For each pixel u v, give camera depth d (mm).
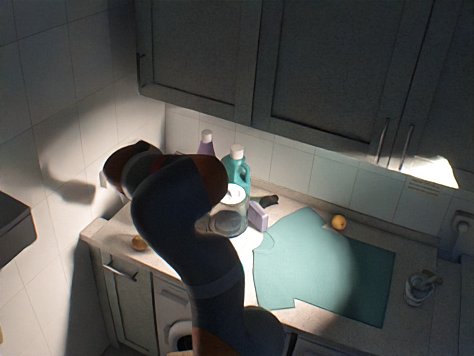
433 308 1473
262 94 1426
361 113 1321
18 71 1202
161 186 810
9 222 1091
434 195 1689
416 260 1691
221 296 845
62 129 1438
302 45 1306
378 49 1220
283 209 1900
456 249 1750
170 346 1735
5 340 1349
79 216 1639
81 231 1664
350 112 1334
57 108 1392
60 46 1338
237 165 1810
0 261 1074
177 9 1432
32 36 1221
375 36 1209
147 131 1970
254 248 1676
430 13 1139
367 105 1302
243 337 856
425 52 1165
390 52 1210
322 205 1910
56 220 1511
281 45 1334
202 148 1921
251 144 1950
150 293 1695
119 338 2005
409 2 1130
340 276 1585
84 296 1785
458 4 1084
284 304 1450
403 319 1426
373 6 1178
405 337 1356
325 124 1386
